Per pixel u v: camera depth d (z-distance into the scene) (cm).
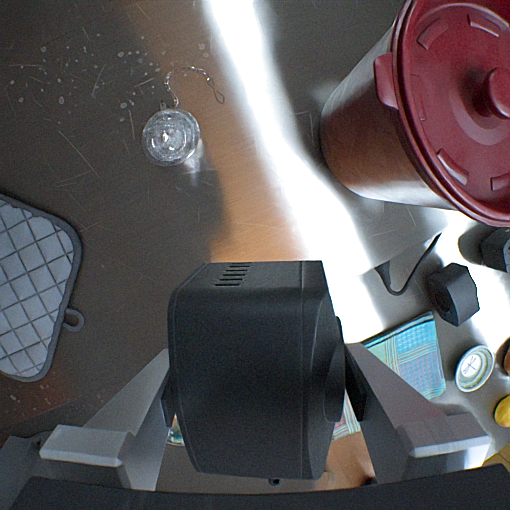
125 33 29.1
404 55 15.1
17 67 28.1
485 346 54.9
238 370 10.8
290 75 31.8
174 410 11.5
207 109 31.4
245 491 55.9
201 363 11.0
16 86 28.4
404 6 15.1
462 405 59.3
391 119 17.6
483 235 53.7
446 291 48.0
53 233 30.0
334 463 57.2
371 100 19.7
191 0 29.3
